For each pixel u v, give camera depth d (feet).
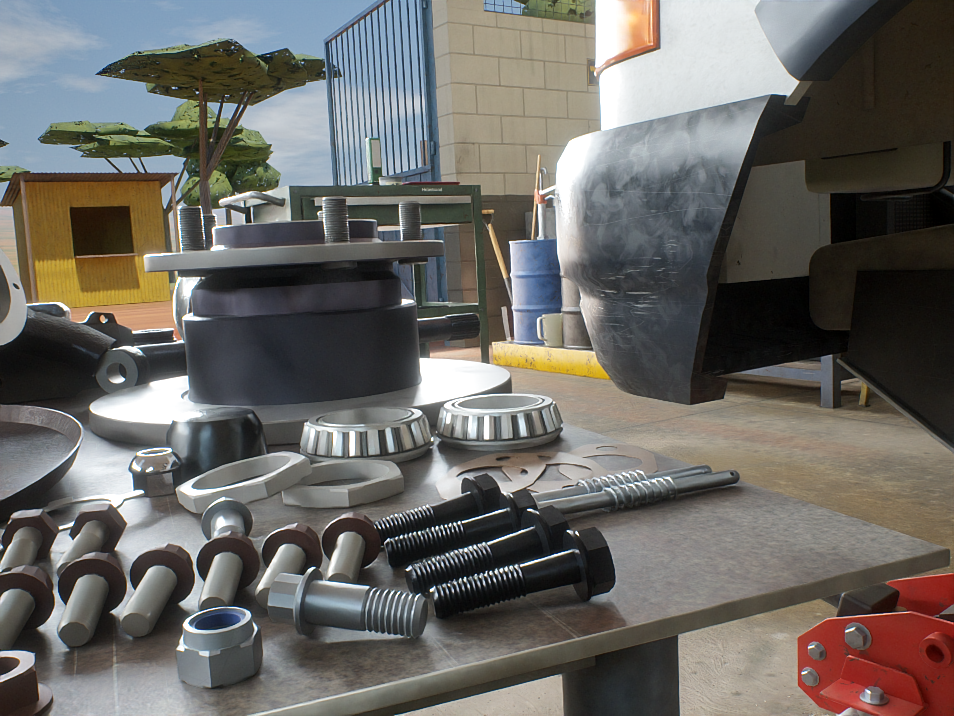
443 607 0.822
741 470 8.319
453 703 4.278
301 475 1.264
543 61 21.059
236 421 1.428
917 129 3.329
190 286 2.701
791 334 4.559
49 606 0.849
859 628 3.730
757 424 10.339
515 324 16.711
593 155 3.370
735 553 0.964
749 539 1.006
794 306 4.903
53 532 1.062
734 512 1.109
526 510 0.942
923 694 3.558
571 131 21.636
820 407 11.153
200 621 0.752
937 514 6.711
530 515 0.935
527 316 16.372
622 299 3.399
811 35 2.543
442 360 2.479
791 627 4.908
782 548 0.971
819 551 0.955
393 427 1.469
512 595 0.837
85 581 0.858
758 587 0.866
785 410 11.083
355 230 1.990
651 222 3.141
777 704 4.101
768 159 3.909
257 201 9.442
